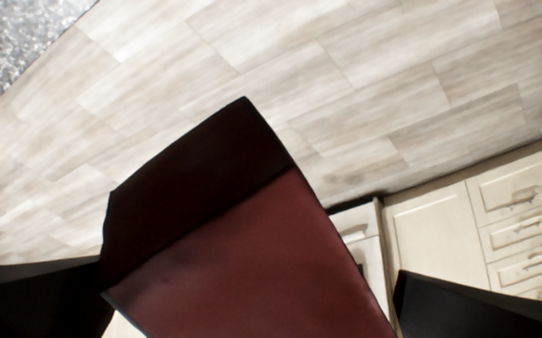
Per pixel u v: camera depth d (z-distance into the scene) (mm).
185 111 1721
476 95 1660
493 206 1840
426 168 2078
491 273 1698
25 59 317
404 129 1836
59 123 1742
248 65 1536
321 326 105
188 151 118
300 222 92
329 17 1369
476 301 80
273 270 94
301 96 1670
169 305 91
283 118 1771
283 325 101
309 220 92
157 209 101
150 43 1432
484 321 76
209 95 1653
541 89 1615
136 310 89
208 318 95
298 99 1683
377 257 1987
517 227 1726
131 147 1896
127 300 88
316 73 1574
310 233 93
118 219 109
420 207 2058
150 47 1447
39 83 1543
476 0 1284
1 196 2224
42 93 1589
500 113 1747
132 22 1353
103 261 94
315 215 92
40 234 2612
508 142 1915
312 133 1851
